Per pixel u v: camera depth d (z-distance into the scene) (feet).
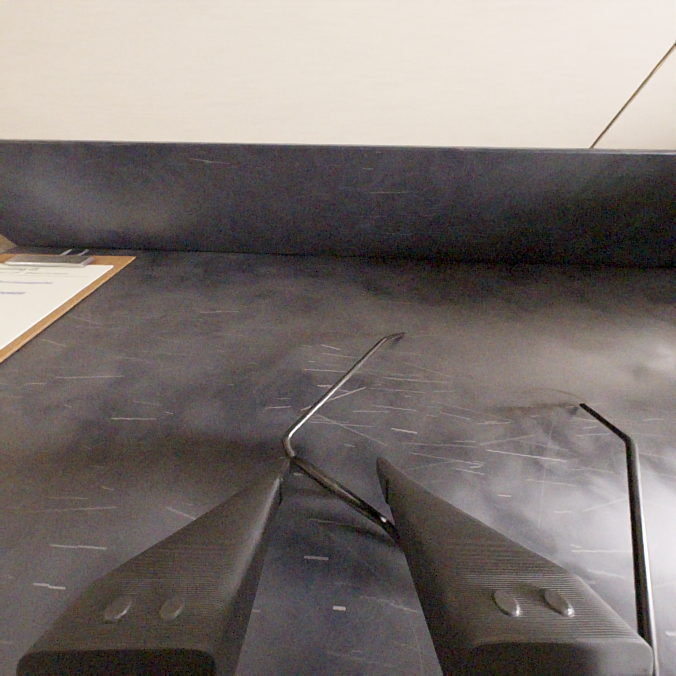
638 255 0.905
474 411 0.513
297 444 0.463
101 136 0.720
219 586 0.170
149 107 0.653
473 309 0.758
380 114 0.637
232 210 0.844
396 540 0.283
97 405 0.518
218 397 0.533
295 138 0.695
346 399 0.532
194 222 0.896
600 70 0.546
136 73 0.597
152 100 0.640
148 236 0.966
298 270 0.920
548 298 0.802
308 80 0.589
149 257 0.986
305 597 0.322
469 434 0.478
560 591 0.168
